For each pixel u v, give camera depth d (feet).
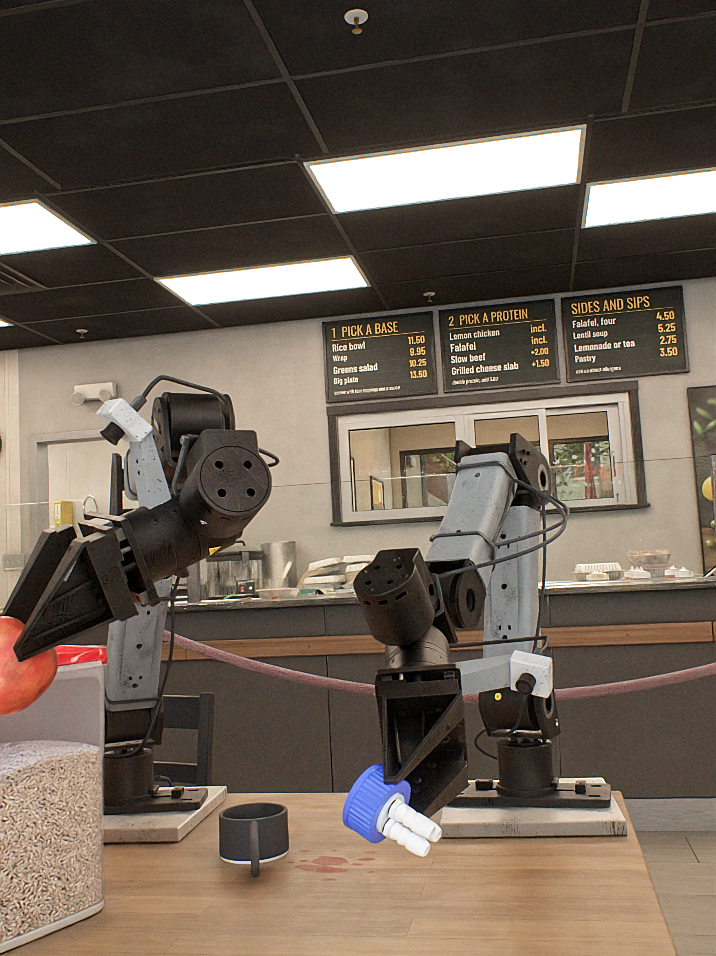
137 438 2.420
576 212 15.503
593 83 11.303
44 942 2.514
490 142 12.658
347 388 20.762
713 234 16.919
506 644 3.520
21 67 10.302
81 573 2.286
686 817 11.347
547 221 15.843
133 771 3.689
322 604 12.220
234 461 2.323
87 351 22.134
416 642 2.788
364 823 2.281
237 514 2.276
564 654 11.768
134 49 10.068
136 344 21.910
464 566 3.054
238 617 12.620
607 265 18.399
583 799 3.389
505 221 15.739
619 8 9.785
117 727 3.637
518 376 20.064
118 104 11.196
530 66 10.837
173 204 14.292
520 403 20.136
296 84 10.964
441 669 2.564
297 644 12.378
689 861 10.221
